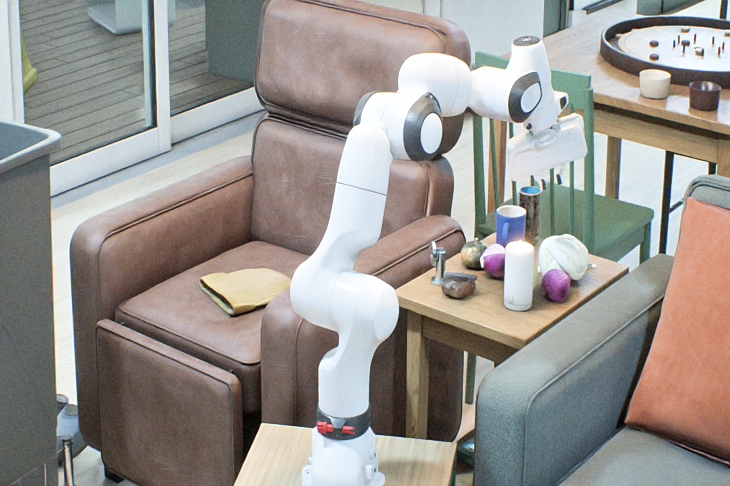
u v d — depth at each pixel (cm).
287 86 417.5
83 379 398.5
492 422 313.1
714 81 448.1
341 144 411.8
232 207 424.0
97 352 385.4
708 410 319.1
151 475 379.9
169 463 375.0
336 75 406.7
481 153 430.2
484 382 315.4
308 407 351.5
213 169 428.2
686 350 326.3
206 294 388.6
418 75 317.4
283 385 349.0
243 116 697.6
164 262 405.6
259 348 364.4
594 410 330.8
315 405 352.7
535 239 389.1
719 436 318.1
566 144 356.2
